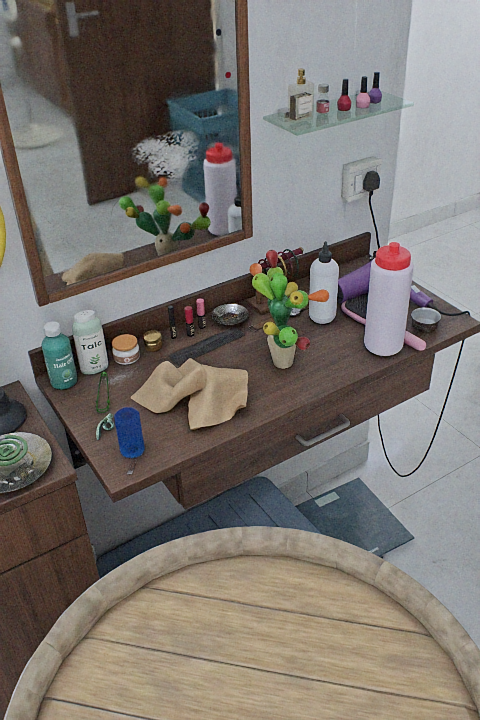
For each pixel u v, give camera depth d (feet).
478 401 8.450
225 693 2.891
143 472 4.096
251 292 5.521
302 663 2.986
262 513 6.394
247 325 5.245
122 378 4.793
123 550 6.113
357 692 2.876
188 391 4.458
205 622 3.156
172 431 4.363
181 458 4.177
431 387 8.684
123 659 3.024
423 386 5.206
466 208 12.407
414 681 2.904
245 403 4.405
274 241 5.453
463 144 11.581
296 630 3.110
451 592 6.389
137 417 4.060
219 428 4.372
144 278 4.971
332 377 4.732
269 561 3.406
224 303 5.427
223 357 4.944
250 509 6.436
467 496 7.284
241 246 5.300
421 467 7.631
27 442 4.286
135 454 4.179
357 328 5.172
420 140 10.997
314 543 3.369
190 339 5.127
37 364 4.787
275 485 7.110
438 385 8.710
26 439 4.299
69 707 2.861
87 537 4.468
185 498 4.373
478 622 6.138
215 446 4.253
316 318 5.176
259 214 5.238
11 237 4.284
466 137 11.534
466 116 11.283
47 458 4.156
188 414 4.413
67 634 3.041
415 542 6.847
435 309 5.254
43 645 2.972
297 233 5.540
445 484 7.426
